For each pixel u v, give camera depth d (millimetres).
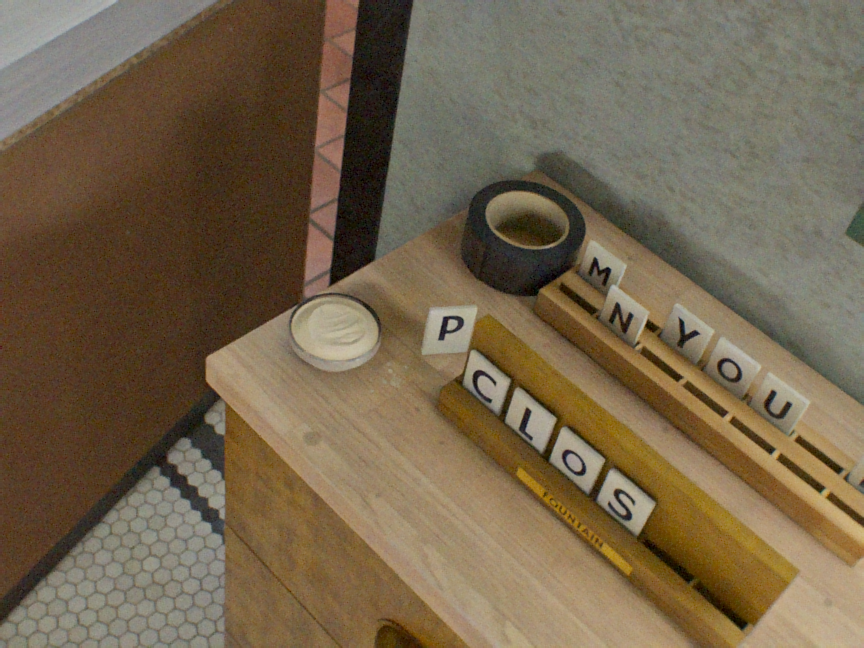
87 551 1762
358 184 1437
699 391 950
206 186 1545
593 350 987
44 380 1409
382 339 973
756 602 784
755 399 938
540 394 855
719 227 1042
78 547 1764
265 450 981
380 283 1019
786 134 941
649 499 810
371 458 884
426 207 1365
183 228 1544
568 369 981
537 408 854
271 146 1665
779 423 931
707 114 991
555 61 1094
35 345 1353
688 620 809
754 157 976
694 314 1054
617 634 810
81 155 1252
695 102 994
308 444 884
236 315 1847
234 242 1709
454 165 1286
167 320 1633
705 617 797
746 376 933
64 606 1694
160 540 1794
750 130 965
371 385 935
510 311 1020
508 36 1125
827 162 925
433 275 1037
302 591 1081
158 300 1579
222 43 1405
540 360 854
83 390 1510
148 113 1332
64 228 1290
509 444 877
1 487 1440
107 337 1500
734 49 939
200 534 1813
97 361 1507
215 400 1992
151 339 1617
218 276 1715
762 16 905
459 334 954
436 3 1179
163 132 1381
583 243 1100
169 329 1653
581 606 821
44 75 1132
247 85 1513
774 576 757
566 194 1148
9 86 1093
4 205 1173
